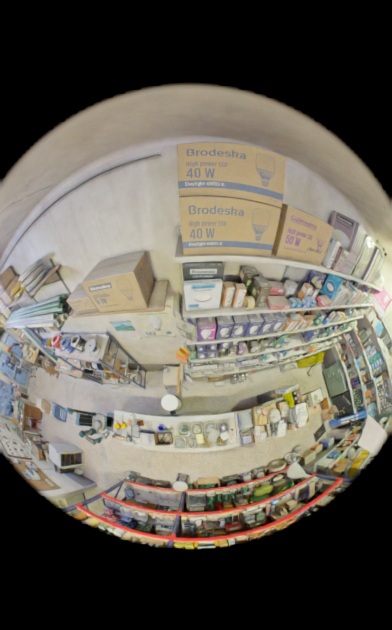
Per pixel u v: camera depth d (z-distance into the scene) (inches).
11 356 58.97
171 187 21.61
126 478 40.97
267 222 17.25
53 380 99.49
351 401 41.29
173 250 35.46
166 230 30.65
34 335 65.90
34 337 65.97
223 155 9.13
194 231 19.33
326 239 16.53
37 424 49.33
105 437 45.95
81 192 16.65
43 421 57.39
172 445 54.20
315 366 99.45
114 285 28.24
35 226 16.58
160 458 64.25
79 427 70.96
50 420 63.16
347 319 44.88
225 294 32.46
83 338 64.05
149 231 30.38
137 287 29.30
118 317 57.18
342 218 13.39
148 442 54.76
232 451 65.92
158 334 68.82
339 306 33.70
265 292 31.17
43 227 18.79
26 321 33.18
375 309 30.17
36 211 12.78
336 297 29.97
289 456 44.56
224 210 16.44
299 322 41.83
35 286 24.14
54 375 98.85
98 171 13.71
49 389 89.92
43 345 71.03
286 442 59.47
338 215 14.37
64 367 82.57
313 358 95.27
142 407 94.86
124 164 14.23
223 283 32.14
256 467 50.49
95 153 7.47
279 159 7.14
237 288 30.64
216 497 29.18
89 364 80.08
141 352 86.37
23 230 14.10
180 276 42.64
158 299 37.09
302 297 34.42
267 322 40.14
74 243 27.97
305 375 97.54
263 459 54.51
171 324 62.42
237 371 82.90
